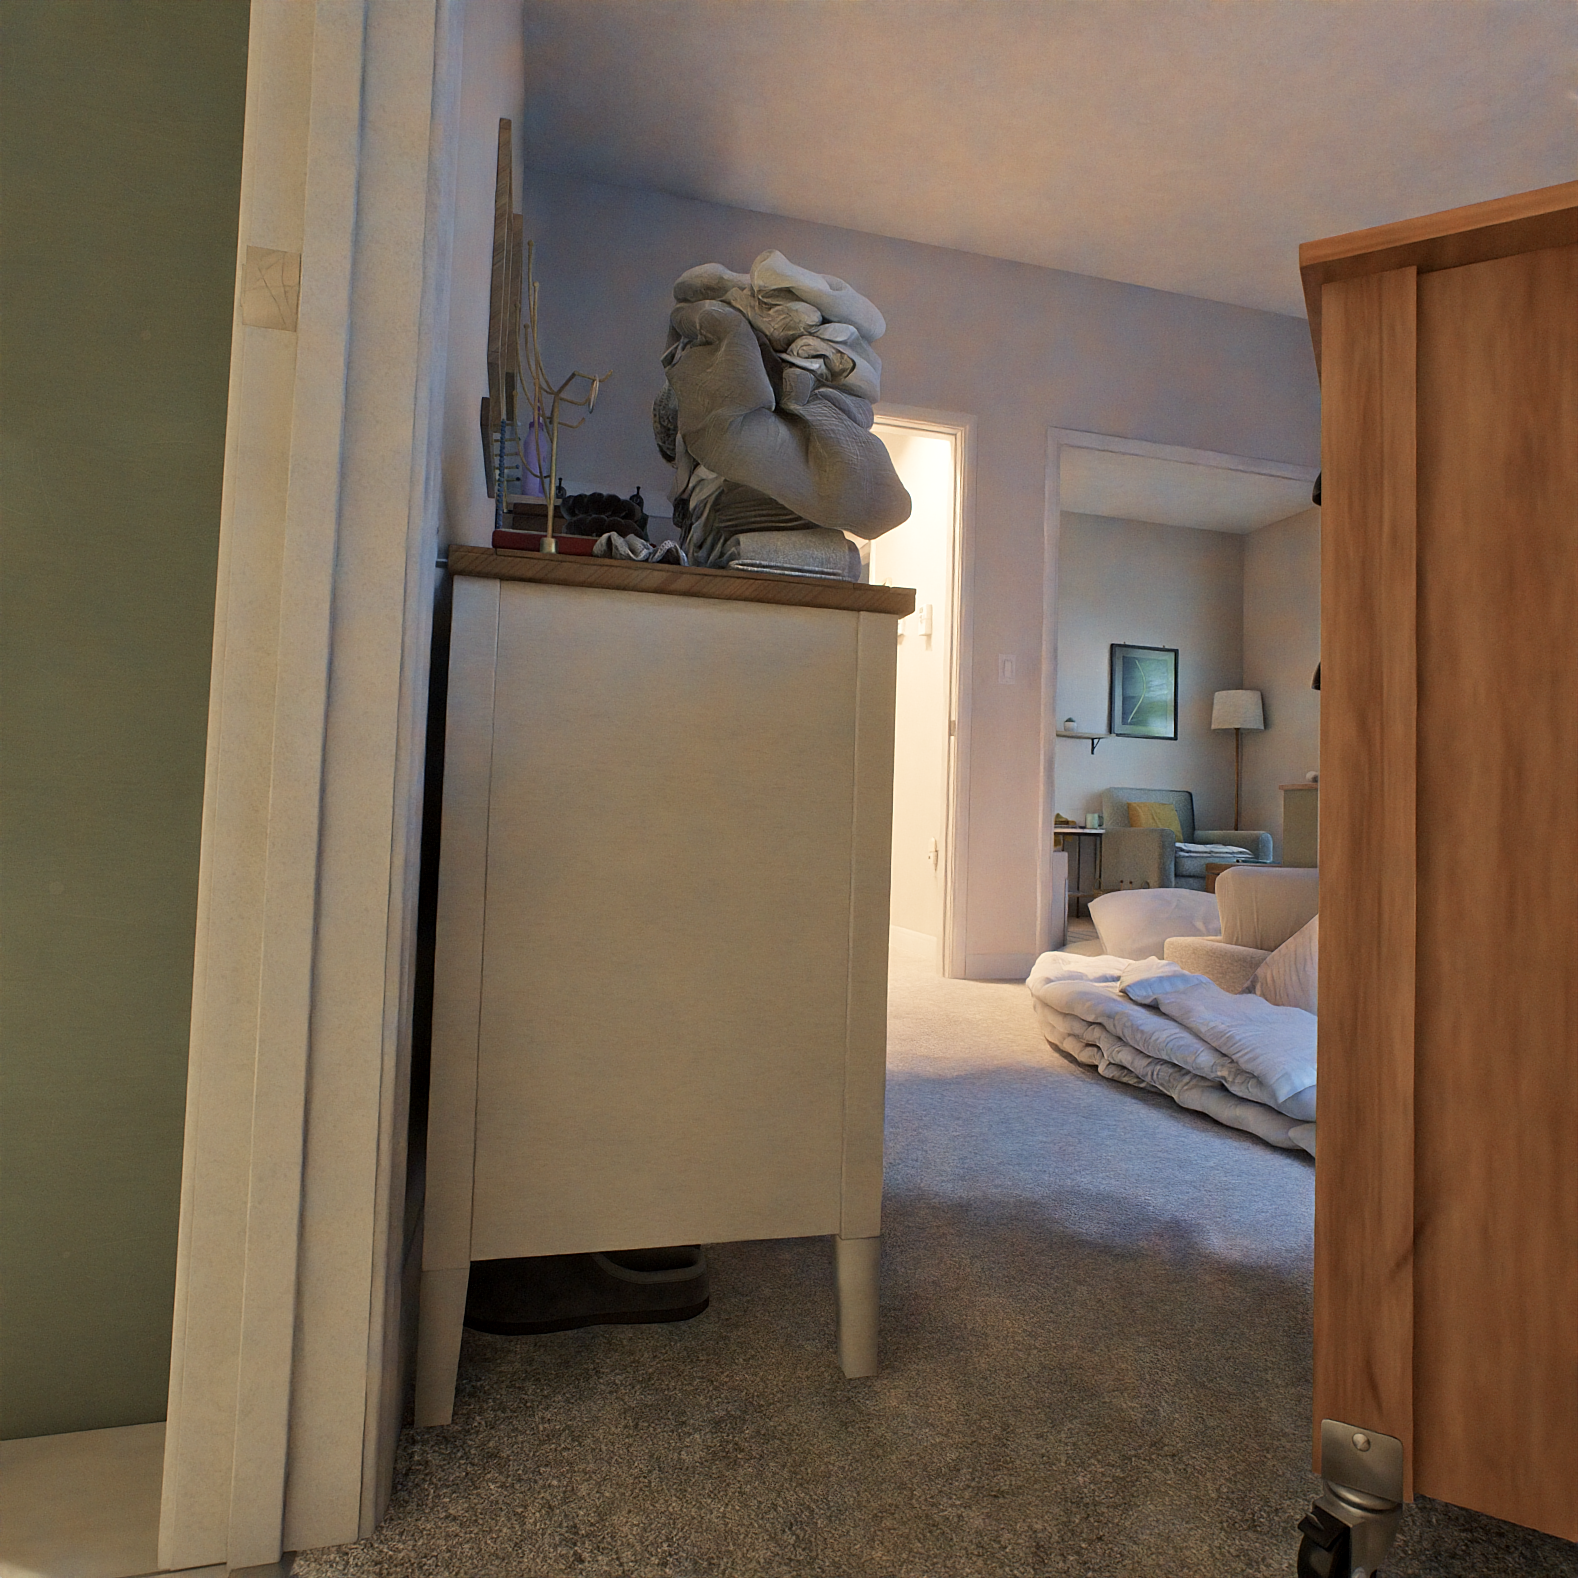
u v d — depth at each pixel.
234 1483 0.724
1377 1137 0.729
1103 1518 0.804
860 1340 0.999
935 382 3.881
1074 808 7.005
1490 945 0.715
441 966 0.910
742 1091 0.983
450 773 0.918
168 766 0.913
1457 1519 0.818
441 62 0.811
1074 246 3.875
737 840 0.991
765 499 1.076
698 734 0.984
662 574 0.965
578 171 3.519
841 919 1.015
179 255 0.930
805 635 1.016
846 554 1.084
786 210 3.709
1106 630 7.121
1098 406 4.064
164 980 0.906
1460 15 2.743
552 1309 1.069
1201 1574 0.747
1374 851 0.741
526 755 0.942
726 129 3.282
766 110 3.189
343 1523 0.751
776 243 3.734
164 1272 0.898
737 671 0.997
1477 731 0.726
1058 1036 2.562
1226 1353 1.069
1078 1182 1.591
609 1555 0.747
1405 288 0.750
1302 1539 0.718
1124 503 6.862
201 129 0.939
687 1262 1.161
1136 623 7.186
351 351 0.782
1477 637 0.729
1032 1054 2.521
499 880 0.932
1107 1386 0.998
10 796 0.881
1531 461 0.719
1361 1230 0.731
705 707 0.987
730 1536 0.771
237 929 0.747
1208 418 4.199
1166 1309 1.166
